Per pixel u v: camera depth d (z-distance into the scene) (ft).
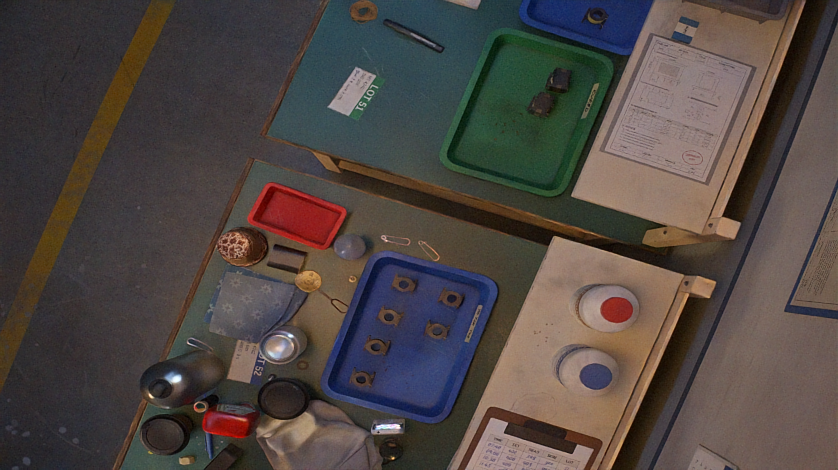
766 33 4.814
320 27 6.175
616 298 4.215
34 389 8.533
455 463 4.730
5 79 8.646
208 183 8.604
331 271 6.113
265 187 5.953
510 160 6.132
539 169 6.129
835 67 4.459
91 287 8.569
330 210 6.121
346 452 5.997
